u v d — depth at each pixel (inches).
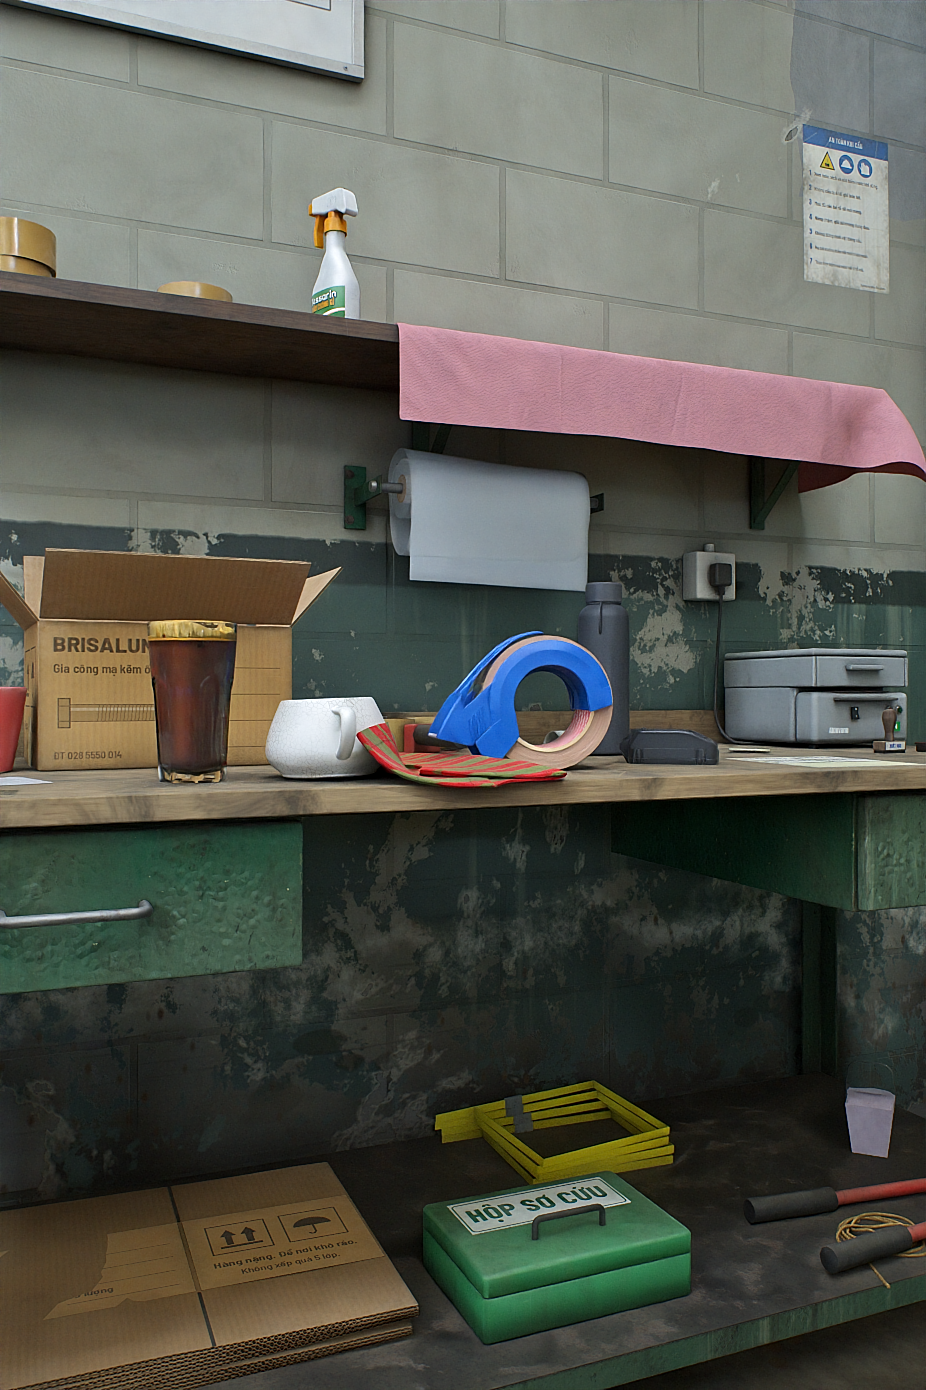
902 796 53.04
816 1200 59.38
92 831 38.76
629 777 46.24
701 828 63.92
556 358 64.22
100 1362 43.78
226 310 57.13
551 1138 70.03
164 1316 47.02
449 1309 50.52
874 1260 54.88
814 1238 57.11
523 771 44.52
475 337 62.30
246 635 53.95
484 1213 53.45
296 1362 46.36
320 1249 52.72
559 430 64.37
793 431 70.69
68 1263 51.40
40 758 50.01
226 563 50.49
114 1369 43.53
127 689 51.62
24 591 58.54
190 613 52.37
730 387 68.91
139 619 51.78
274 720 44.85
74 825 38.42
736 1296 51.60
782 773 49.23
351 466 69.43
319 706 43.77
